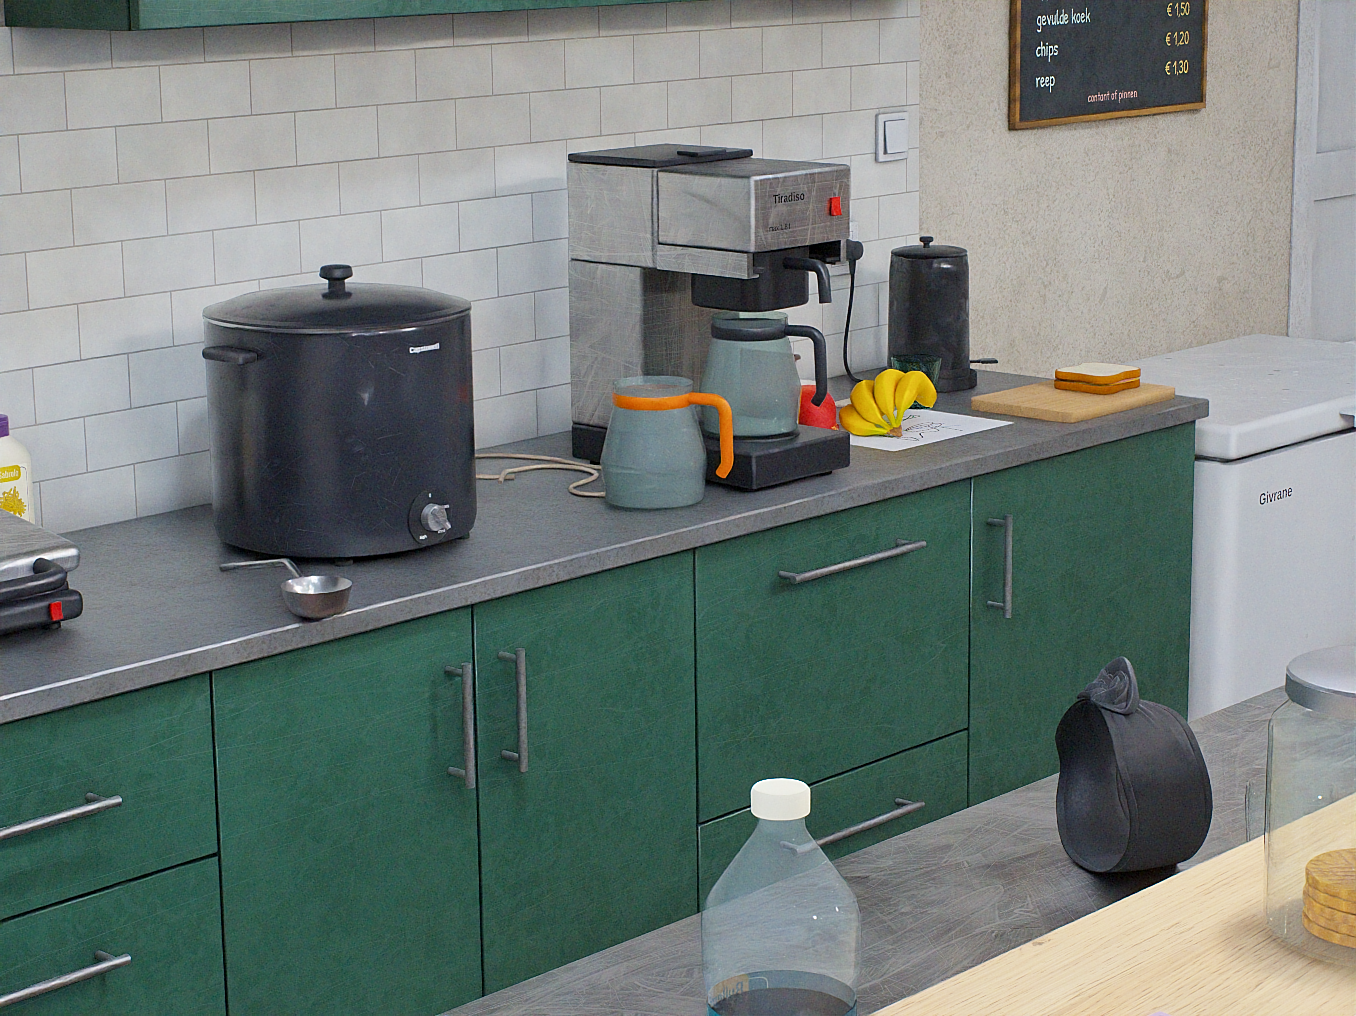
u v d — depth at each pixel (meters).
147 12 3.384
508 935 3.592
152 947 3.176
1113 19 5.292
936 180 4.990
